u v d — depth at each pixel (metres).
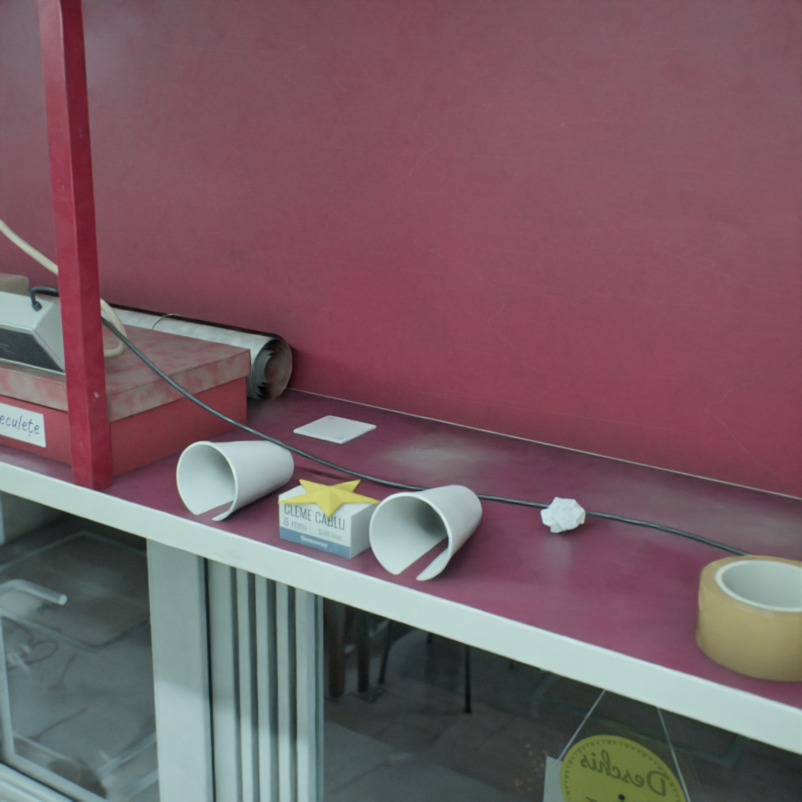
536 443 1.242
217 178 1.408
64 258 1.024
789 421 1.089
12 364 1.186
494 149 1.190
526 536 1.007
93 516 1.083
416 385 1.319
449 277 1.258
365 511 0.963
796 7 0.996
